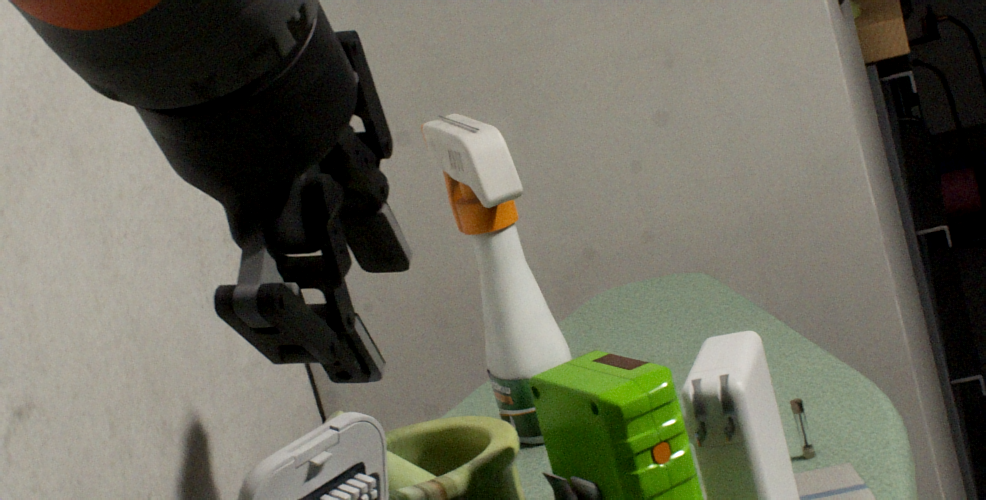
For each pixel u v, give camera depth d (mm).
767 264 1572
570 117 1566
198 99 699
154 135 746
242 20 678
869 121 1867
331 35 746
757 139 1548
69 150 1301
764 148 1549
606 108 1560
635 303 1459
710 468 945
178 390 1387
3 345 1155
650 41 1542
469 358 1628
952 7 4876
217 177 745
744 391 938
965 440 2354
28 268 1207
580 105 1562
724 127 1550
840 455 1083
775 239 1566
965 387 2734
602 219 1582
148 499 1300
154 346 1364
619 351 1361
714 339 996
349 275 1626
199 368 1433
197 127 724
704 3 1528
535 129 1572
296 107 730
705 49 1537
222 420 1453
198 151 735
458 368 1632
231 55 686
